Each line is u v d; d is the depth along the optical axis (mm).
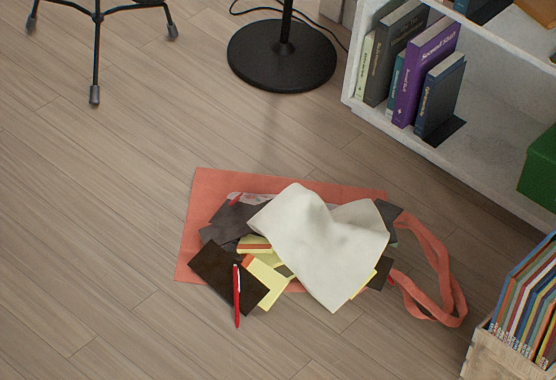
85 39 3003
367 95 2793
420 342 2451
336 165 2780
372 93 2779
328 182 2740
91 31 3027
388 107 2764
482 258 2624
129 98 2870
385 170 2783
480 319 2507
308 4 3185
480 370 2328
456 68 2679
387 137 2861
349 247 2491
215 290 2495
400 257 2604
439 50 2681
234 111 2873
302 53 3001
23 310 2414
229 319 2447
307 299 2501
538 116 2819
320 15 3157
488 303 2539
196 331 2418
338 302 2476
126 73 2931
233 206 2614
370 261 2493
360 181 2751
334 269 2508
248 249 2510
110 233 2575
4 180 2651
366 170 2778
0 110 2802
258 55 2983
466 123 2799
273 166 2759
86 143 2754
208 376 2347
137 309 2442
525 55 2422
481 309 2526
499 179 2682
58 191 2644
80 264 2509
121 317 2425
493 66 2832
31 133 2759
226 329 2429
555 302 2132
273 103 2905
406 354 2427
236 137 2813
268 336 2426
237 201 2603
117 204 2634
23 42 2974
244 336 2421
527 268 2177
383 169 2785
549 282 2161
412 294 2517
